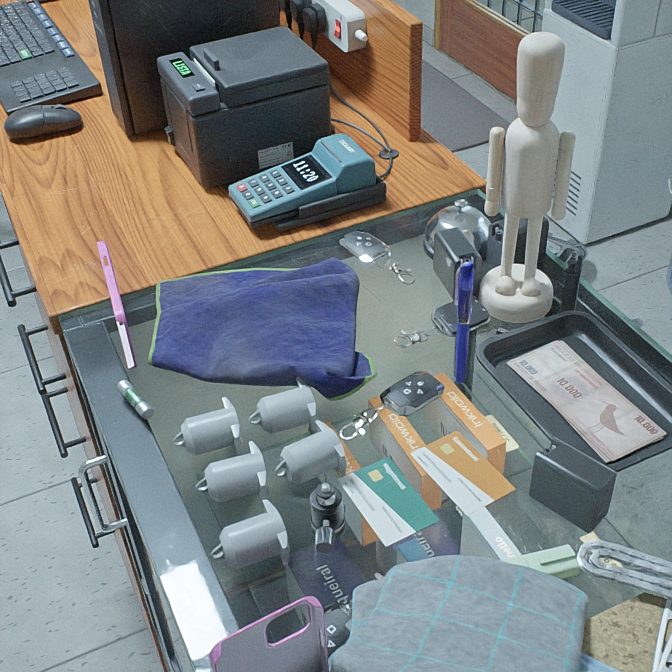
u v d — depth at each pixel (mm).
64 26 1679
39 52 1538
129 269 1093
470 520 1059
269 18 1316
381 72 1305
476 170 3060
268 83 1161
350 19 1291
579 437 855
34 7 1690
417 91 1250
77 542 1969
